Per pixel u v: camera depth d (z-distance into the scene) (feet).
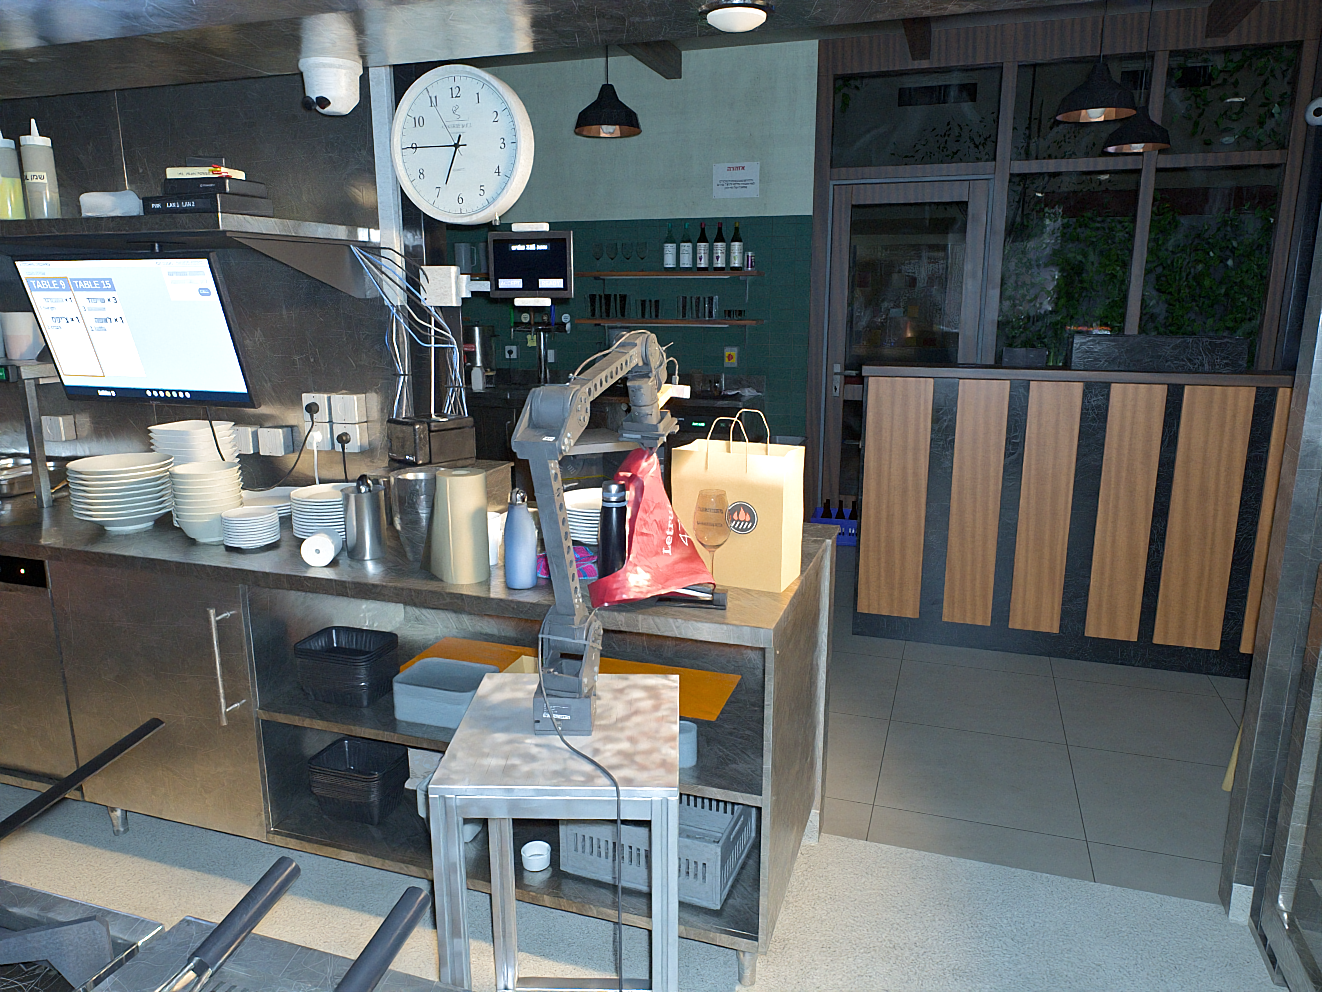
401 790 8.077
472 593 6.539
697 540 6.733
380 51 6.528
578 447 13.671
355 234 8.567
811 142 18.328
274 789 7.808
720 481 6.569
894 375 12.734
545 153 20.120
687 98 18.912
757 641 5.891
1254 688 7.304
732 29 5.604
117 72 7.147
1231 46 15.906
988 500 12.691
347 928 7.452
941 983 6.854
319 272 8.263
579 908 6.872
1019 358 12.534
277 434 9.378
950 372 12.493
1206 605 12.095
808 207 18.608
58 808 9.185
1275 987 6.812
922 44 16.258
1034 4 5.469
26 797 9.385
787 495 6.627
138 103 9.278
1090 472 12.266
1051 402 12.173
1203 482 11.800
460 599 6.547
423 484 7.062
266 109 8.826
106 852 8.464
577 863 7.135
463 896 4.718
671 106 19.049
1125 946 7.239
